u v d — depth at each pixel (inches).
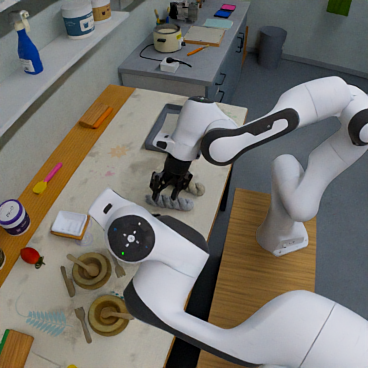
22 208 41.53
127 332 34.22
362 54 124.21
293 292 15.88
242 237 50.31
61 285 37.89
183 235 19.48
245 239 50.06
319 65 136.22
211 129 31.03
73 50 42.37
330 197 87.81
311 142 102.81
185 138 33.82
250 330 15.41
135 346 33.16
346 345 12.65
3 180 43.18
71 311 35.72
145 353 32.65
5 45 36.58
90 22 43.84
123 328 34.07
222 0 97.76
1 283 37.74
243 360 15.41
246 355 15.24
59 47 43.37
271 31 129.38
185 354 61.91
